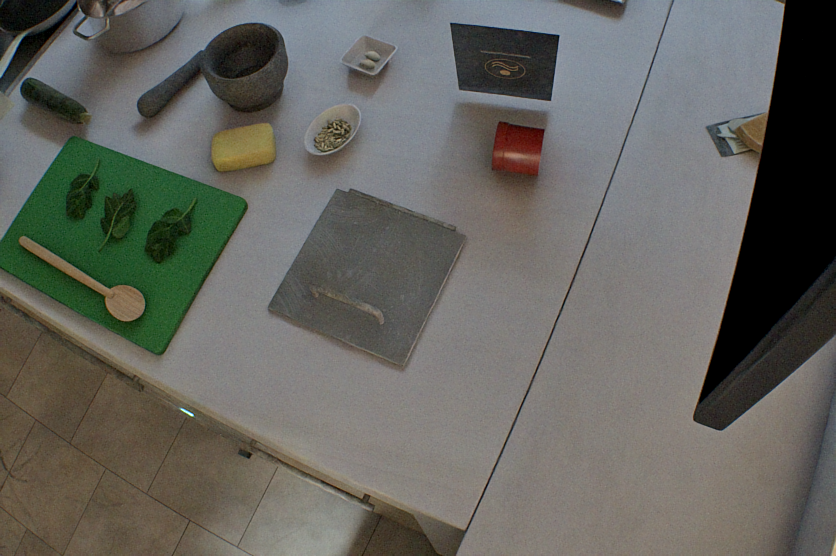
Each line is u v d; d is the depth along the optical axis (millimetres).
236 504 1745
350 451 891
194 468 1791
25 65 1256
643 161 1075
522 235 1024
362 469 880
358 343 952
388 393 925
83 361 1942
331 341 962
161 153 1124
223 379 941
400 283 990
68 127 1168
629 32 1204
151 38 1227
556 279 990
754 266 512
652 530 824
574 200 1047
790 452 855
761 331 419
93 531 1706
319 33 1230
